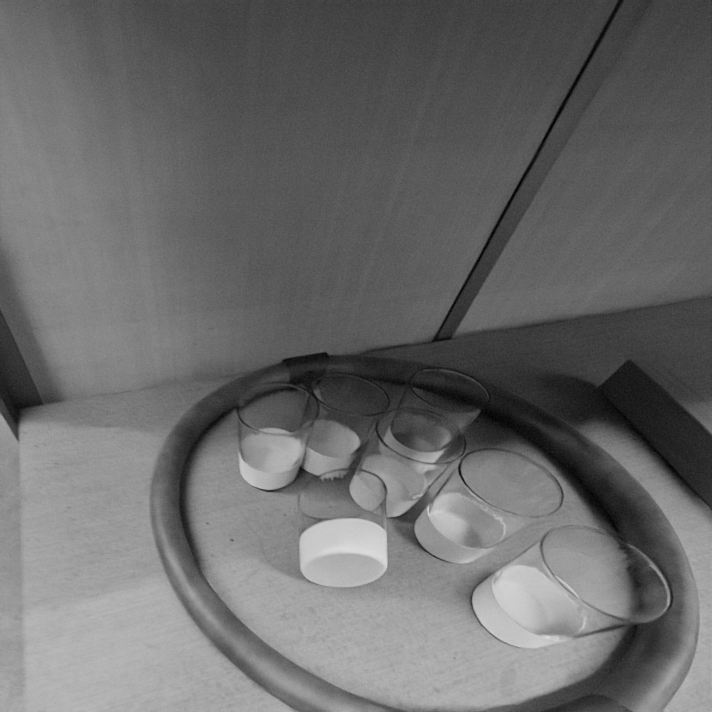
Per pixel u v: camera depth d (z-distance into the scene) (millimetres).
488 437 457
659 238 589
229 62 311
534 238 527
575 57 373
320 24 308
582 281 618
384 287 524
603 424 473
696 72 414
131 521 377
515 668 295
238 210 399
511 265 553
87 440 447
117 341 479
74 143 325
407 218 456
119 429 459
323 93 343
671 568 314
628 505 361
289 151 371
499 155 427
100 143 329
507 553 358
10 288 399
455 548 330
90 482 407
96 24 278
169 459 382
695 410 417
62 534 367
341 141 376
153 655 299
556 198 488
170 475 370
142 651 300
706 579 344
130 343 487
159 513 341
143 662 295
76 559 350
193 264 430
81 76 296
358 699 253
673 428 428
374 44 327
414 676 291
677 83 418
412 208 448
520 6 333
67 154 329
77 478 411
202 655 299
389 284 522
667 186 519
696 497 403
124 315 455
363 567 289
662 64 399
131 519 378
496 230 498
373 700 281
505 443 451
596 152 454
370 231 456
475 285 560
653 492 406
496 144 417
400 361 491
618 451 444
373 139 382
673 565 315
